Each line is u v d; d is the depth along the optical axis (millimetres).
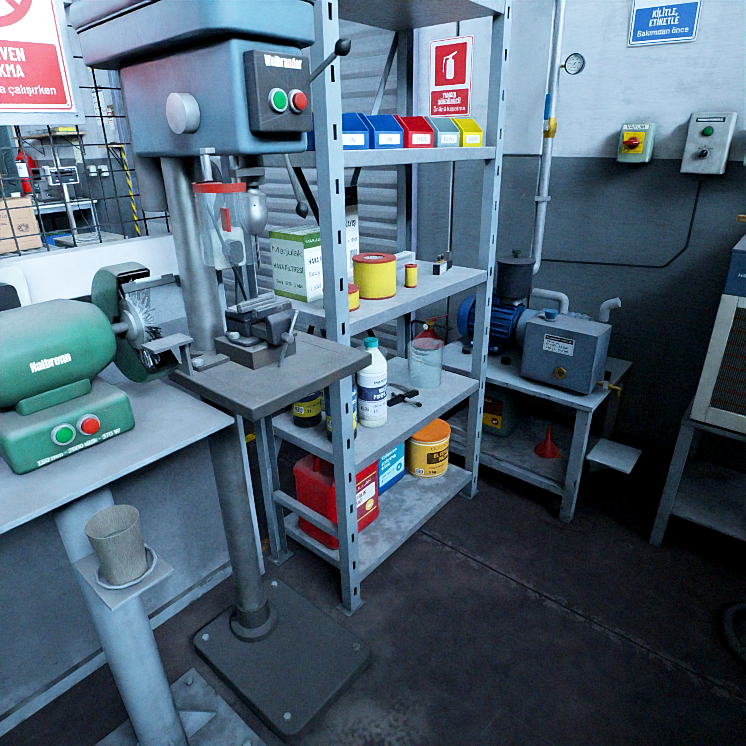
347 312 1125
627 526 1781
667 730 1144
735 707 1184
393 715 1199
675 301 1813
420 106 2209
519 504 1906
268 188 2932
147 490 1237
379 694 1248
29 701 1109
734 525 1552
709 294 1735
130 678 931
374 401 1426
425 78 2150
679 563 1615
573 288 2040
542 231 1970
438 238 2373
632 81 1674
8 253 3470
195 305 986
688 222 1706
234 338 907
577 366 1623
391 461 1774
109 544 701
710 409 1434
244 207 802
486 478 2058
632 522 1799
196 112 724
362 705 1223
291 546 1726
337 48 762
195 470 1335
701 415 1455
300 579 1593
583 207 1913
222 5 613
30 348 648
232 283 3452
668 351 1883
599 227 1900
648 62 1626
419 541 1739
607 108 1750
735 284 1297
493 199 1500
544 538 1739
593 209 1892
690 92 1581
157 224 3867
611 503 1898
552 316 1669
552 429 2128
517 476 1888
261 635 1336
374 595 1532
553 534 1755
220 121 706
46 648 1128
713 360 1389
